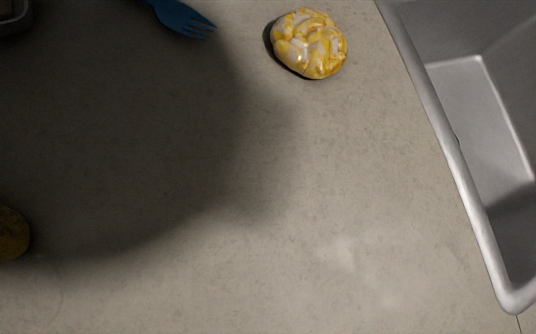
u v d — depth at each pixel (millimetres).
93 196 205
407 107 286
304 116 257
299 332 216
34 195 195
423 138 282
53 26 224
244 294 213
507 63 552
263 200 232
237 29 262
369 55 290
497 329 255
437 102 295
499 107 583
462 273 259
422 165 275
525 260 316
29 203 193
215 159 231
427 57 529
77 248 195
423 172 273
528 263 306
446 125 291
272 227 229
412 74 295
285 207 235
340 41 263
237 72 252
